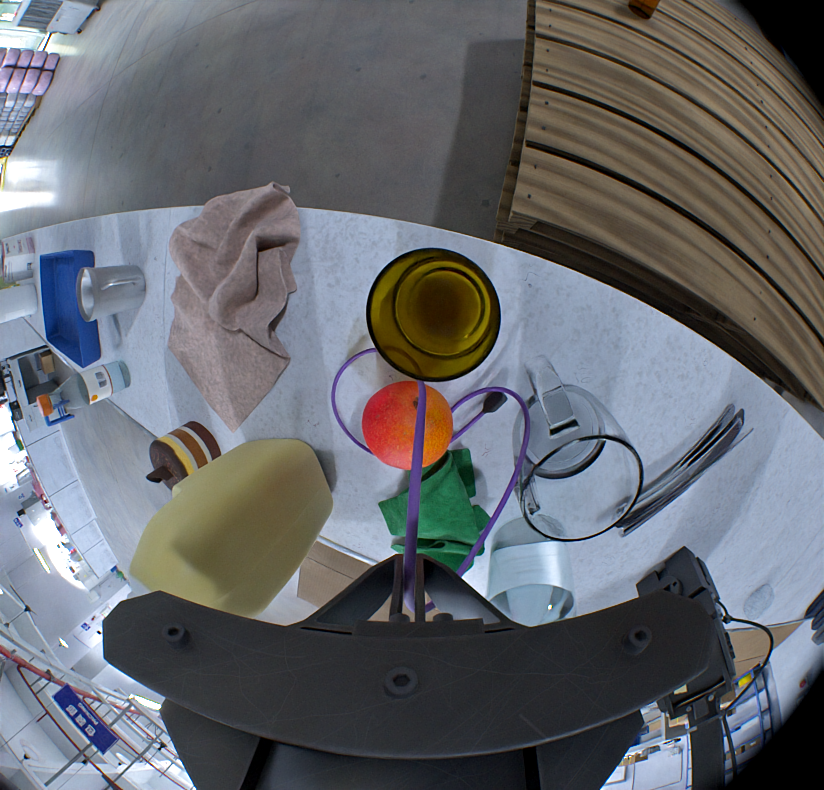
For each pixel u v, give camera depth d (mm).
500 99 703
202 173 1260
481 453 265
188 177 1300
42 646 3544
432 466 277
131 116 1303
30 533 6114
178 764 2498
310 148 1035
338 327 279
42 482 3785
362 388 291
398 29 681
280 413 342
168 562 172
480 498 280
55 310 563
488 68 657
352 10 677
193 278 283
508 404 241
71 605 5466
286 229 243
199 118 1146
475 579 318
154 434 490
